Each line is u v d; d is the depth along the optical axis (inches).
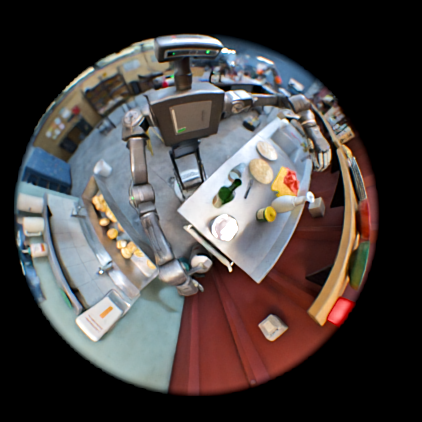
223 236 16.74
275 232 20.99
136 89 67.53
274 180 22.49
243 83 28.25
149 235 10.18
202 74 54.70
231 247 20.79
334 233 6.53
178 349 10.92
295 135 25.63
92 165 63.41
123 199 58.62
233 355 5.15
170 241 55.68
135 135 9.58
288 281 10.64
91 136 70.95
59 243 9.98
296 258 13.24
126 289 20.73
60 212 14.03
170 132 12.71
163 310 23.90
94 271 16.28
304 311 4.48
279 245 18.34
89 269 15.19
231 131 64.46
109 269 20.04
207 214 21.59
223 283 28.45
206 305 24.20
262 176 22.33
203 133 15.11
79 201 24.47
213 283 33.15
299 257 12.66
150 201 12.90
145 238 55.87
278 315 7.55
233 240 20.95
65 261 9.44
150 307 21.72
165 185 59.21
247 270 20.11
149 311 19.99
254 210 21.62
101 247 22.64
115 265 22.10
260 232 21.06
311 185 19.09
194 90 6.88
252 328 8.73
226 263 23.76
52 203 11.19
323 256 7.43
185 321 22.04
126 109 74.40
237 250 20.70
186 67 3.37
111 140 66.25
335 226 6.62
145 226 10.63
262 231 21.08
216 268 41.42
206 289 32.86
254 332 7.70
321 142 3.66
